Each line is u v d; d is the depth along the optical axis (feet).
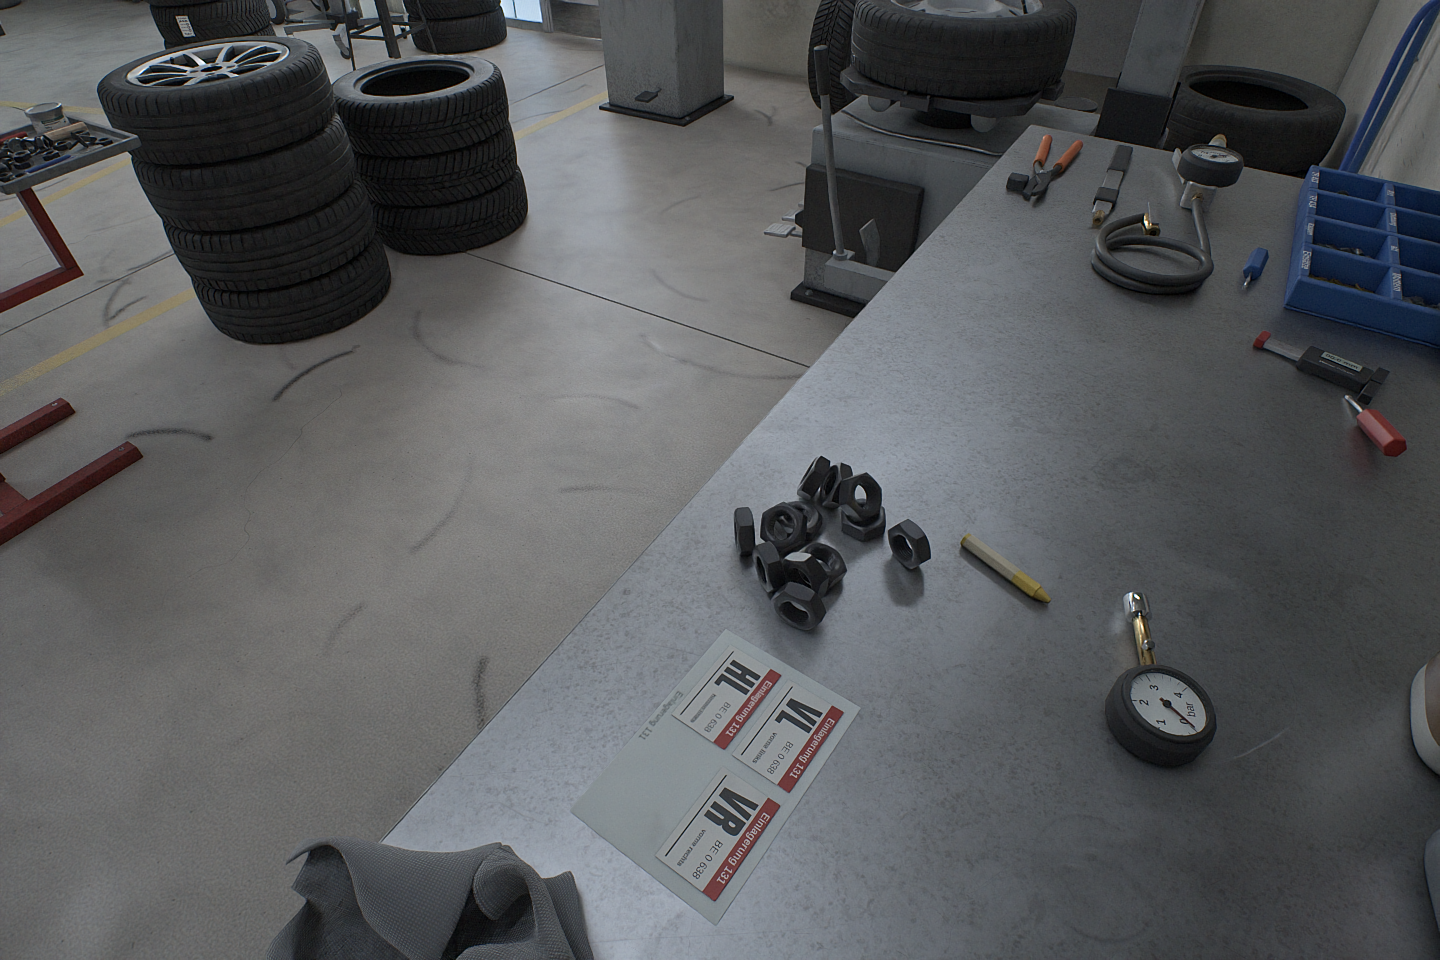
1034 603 1.967
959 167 6.932
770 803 1.601
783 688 1.796
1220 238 3.391
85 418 7.321
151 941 4.031
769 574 1.929
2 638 5.466
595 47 16.117
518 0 17.021
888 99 7.290
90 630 5.516
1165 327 2.876
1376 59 8.251
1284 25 10.285
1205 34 10.826
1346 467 2.313
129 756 4.807
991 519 2.180
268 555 6.027
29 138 5.905
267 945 4.026
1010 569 1.999
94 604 5.689
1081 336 2.836
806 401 2.576
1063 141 4.224
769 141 12.099
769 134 12.318
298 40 7.550
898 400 2.574
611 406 7.320
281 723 4.977
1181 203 3.598
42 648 5.403
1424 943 1.377
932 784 1.630
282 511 6.376
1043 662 1.841
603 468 6.701
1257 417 2.490
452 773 1.660
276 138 6.984
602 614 1.962
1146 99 6.405
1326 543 2.094
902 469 2.333
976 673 1.823
